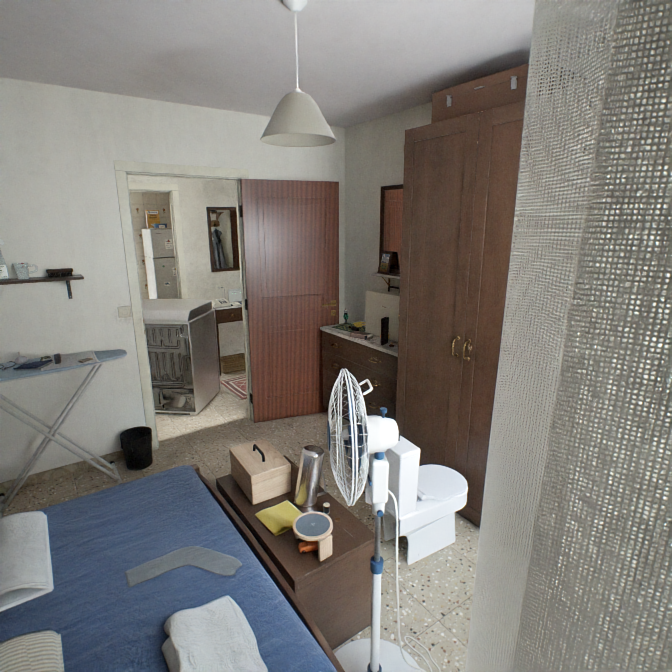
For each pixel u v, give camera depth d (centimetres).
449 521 232.3
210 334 418.2
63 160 267.9
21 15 171.9
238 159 329.8
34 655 116.8
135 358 315.6
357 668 167.2
